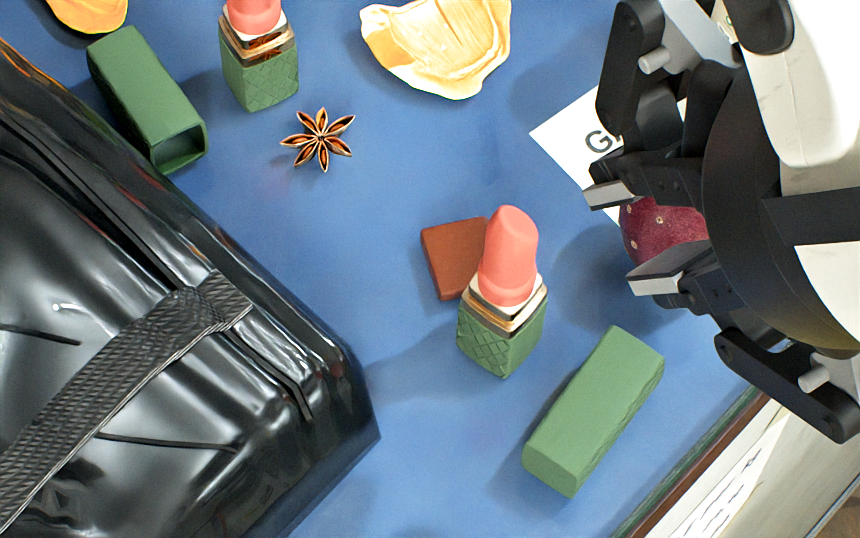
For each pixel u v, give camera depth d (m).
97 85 0.765
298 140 0.751
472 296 0.677
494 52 0.775
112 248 0.664
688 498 0.804
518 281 0.656
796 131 0.356
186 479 0.646
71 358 0.647
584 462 0.667
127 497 0.641
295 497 0.673
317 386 0.674
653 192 0.490
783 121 0.361
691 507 0.831
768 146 0.391
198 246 0.687
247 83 0.745
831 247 0.358
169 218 0.688
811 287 0.390
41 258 0.653
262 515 0.665
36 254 0.653
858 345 0.410
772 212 0.369
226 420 0.656
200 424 0.654
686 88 0.503
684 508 0.815
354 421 0.688
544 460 0.672
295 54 0.746
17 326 0.640
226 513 0.654
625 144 0.515
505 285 0.658
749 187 0.400
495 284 0.660
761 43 0.359
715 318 0.521
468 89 0.765
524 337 0.690
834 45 0.341
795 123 0.356
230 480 0.653
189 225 0.689
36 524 0.630
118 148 0.697
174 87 0.741
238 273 0.688
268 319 0.677
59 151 0.679
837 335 0.406
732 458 0.832
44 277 0.651
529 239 0.635
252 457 0.657
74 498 0.636
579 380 0.681
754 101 0.407
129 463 0.645
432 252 0.728
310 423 0.673
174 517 0.642
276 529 0.670
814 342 0.425
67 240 0.661
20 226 0.656
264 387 0.664
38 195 0.664
